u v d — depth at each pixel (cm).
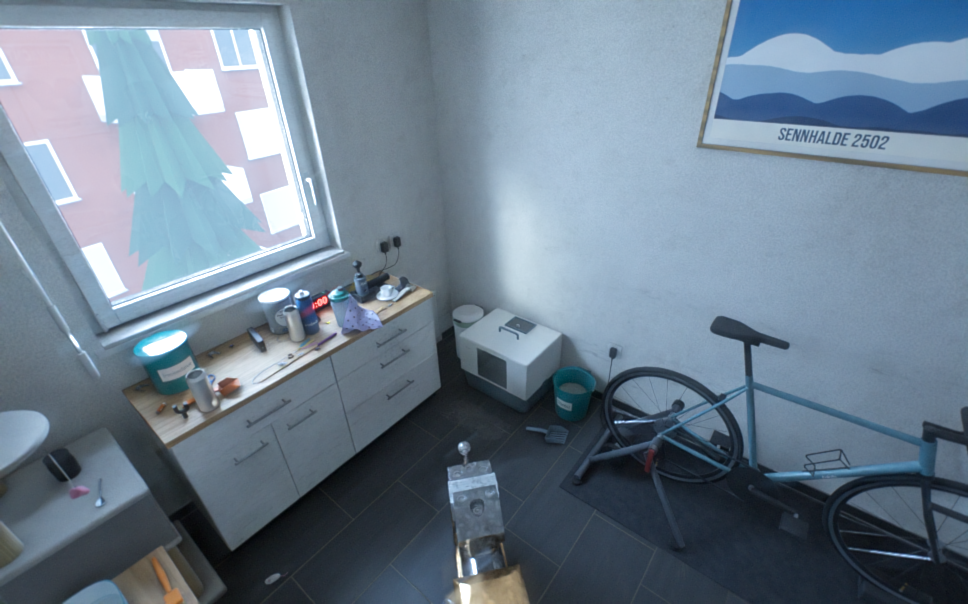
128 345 174.3
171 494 209.4
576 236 242.2
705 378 229.8
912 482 154.3
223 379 177.7
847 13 141.6
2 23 132.4
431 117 265.8
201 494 172.2
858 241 165.8
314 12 194.5
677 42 174.9
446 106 260.1
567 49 202.6
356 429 230.5
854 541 200.2
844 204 163.8
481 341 269.2
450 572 192.2
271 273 219.2
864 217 161.8
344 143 225.3
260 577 191.8
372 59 223.4
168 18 162.2
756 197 180.6
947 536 189.8
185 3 166.3
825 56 149.0
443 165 281.6
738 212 187.1
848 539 201.0
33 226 152.2
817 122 157.5
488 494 163.7
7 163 141.8
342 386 213.6
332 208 231.5
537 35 208.6
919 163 145.8
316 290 238.7
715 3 162.4
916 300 162.6
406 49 237.5
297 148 214.9
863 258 167.1
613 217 223.7
